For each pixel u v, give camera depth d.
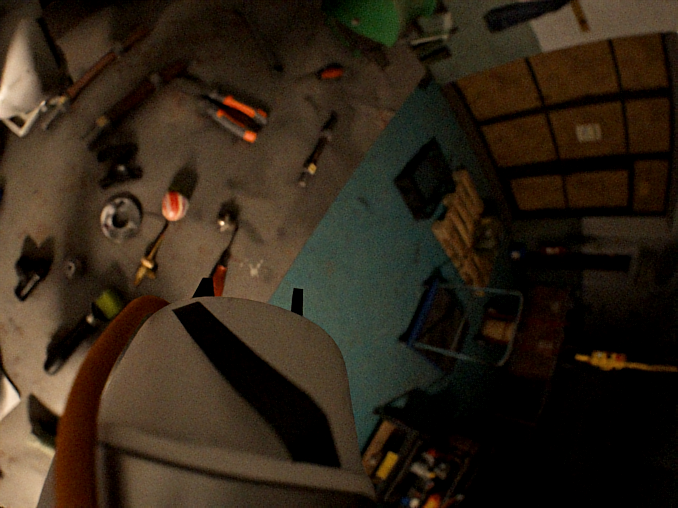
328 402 0.059
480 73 2.350
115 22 0.237
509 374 4.429
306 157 0.513
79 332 0.248
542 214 3.495
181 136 0.360
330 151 0.548
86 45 0.216
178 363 0.050
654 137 1.457
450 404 2.792
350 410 0.066
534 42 1.487
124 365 0.051
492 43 1.731
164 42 0.308
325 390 0.062
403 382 2.153
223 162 0.410
